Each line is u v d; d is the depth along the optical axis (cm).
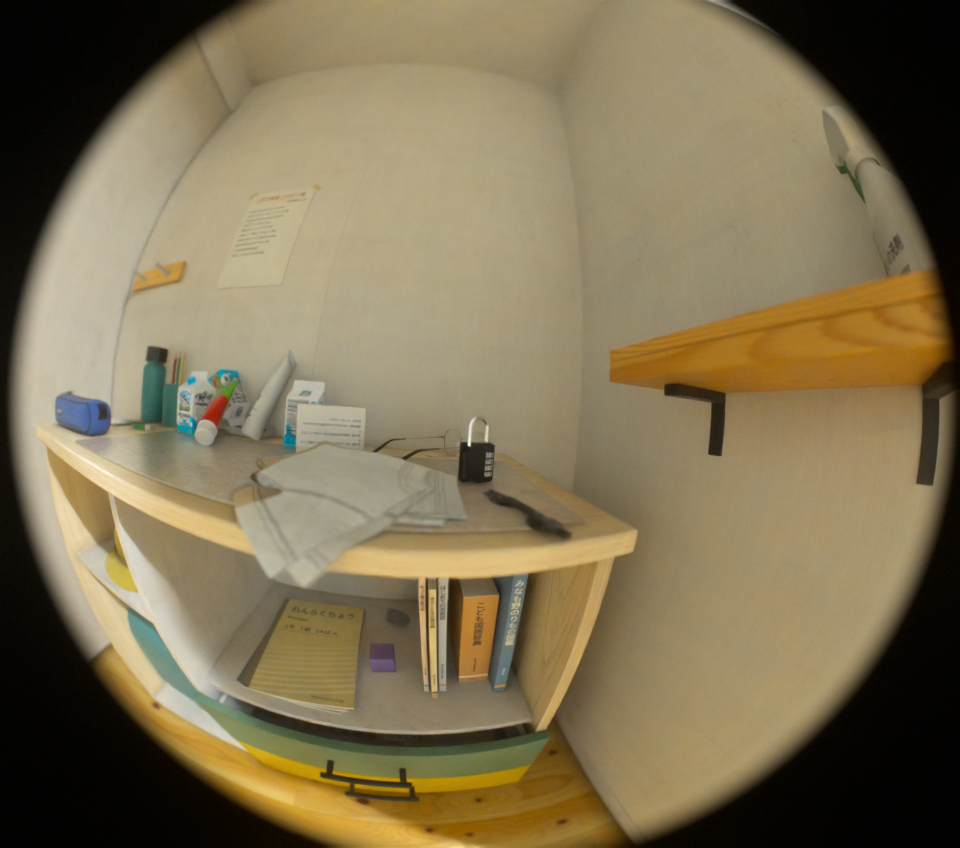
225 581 25.9
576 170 57.1
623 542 17.3
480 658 28.6
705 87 11.8
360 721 16.6
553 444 57.0
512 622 26.3
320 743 11.0
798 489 13.4
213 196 37.4
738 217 18.4
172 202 32.3
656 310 36.0
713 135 16.2
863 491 6.1
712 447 25.1
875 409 5.9
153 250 32.4
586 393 56.3
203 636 15.4
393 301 50.2
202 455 21.3
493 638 29.9
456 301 52.9
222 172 37.1
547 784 15.5
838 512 8.3
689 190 24.7
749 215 16.7
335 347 47.8
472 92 54.0
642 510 36.0
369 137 47.7
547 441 56.7
